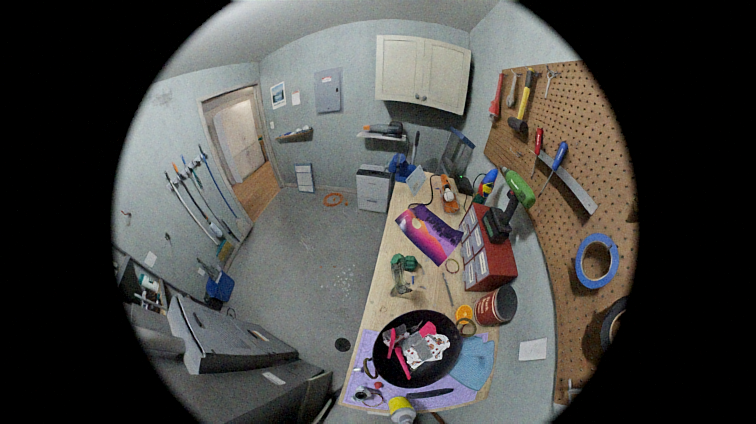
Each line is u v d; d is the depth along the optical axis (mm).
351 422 183
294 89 1022
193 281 574
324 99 1144
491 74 315
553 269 158
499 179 544
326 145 1657
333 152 1726
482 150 706
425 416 263
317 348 897
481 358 237
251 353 342
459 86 635
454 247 574
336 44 573
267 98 1059
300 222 1820
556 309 97
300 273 1373
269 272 1331
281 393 214
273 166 1964
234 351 245
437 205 742
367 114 1278
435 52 444
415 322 374
